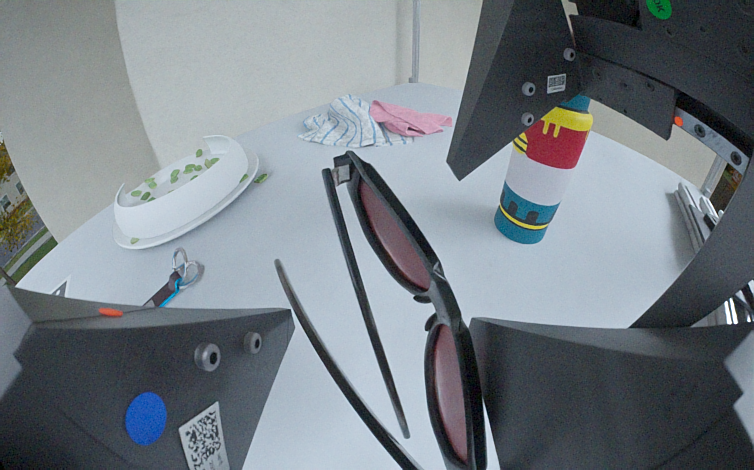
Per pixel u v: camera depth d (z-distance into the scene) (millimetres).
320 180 326
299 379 145
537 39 80
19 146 354
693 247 201
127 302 174
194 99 414
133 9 218
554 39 81
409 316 181
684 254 197
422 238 96
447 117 469
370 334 86
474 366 75
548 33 79
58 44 347
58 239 698
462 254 226
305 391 139
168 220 227
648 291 170
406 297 194
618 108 84
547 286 193
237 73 457
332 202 99
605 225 248
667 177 361
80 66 522
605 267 201
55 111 498
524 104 100
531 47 83
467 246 233
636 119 77
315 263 221
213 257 226
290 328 93
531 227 219
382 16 647
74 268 196
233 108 491
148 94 333
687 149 1048
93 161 791
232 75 451
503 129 107
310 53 561
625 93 74
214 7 339
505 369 59
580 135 153
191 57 364
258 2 397
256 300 191
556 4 70
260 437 112
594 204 280
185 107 407
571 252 220
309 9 489
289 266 219
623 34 55
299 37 516
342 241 94
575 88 100
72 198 736
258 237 247
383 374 84
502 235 242
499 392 60
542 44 82
